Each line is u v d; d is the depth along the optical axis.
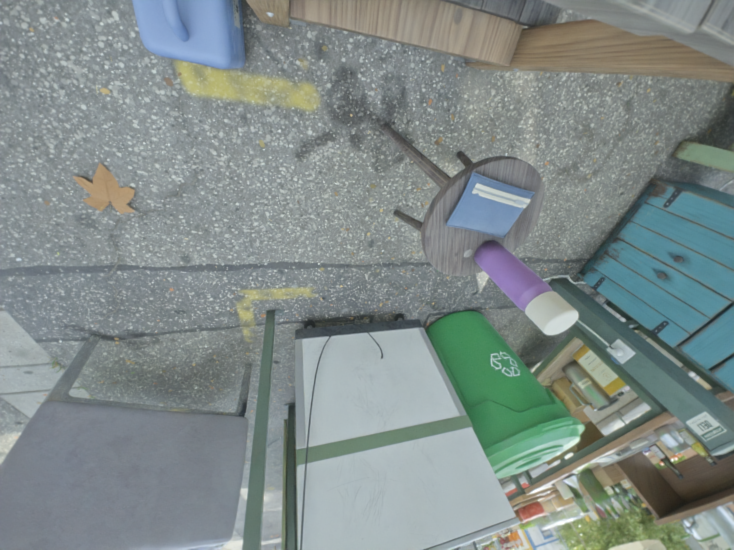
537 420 1.032
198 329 1.185
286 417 1.907
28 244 0.811
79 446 0.814
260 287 1.119
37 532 0.651
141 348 1.181
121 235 0.859
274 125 0.766
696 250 1.094
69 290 0.935
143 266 0.942
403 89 0.784
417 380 1.082
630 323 1.739
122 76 0.631
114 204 0.795
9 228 0.771
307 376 1.027
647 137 1.095
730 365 1.003
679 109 1.046
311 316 1.302
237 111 0.726
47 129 0.657
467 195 0.511
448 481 0.812
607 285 1.429
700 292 1.086
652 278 1.241
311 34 0.663
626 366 1.215
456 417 0.977
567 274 1.587
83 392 1.278
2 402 1.196
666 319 1.195
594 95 0.929
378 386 1.036
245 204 0.888
